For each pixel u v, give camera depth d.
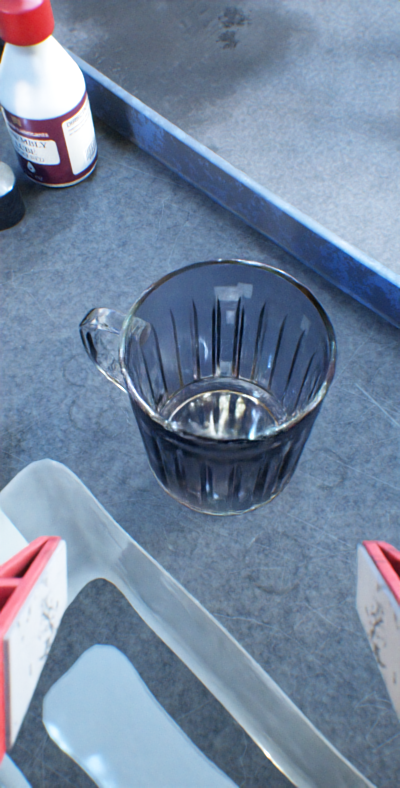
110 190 0.411
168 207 0.404
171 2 1.786
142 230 0.396
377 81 1.631
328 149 1.537
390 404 0.339
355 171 1.504
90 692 0.280
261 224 0.391
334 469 0.323
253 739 0.271
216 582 0.299
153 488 0.320
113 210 0.404
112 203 0.406
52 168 0.397
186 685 0.281
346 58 1.671
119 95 0.413
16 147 0.396
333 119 1.580
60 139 0.381
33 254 0.389
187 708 0.277
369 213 1.447
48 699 0.280
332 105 1.601
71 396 0.345
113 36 1.732
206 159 0.389
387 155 1.522
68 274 0.382
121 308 0.370
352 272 0.361
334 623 0.290
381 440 0.329
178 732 0.273
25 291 0.377
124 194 0.409
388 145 1.536
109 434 0.334
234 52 1.695
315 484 0.319
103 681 0.281
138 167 0.420
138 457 0.328
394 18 1.729
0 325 0.367
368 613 0.133
